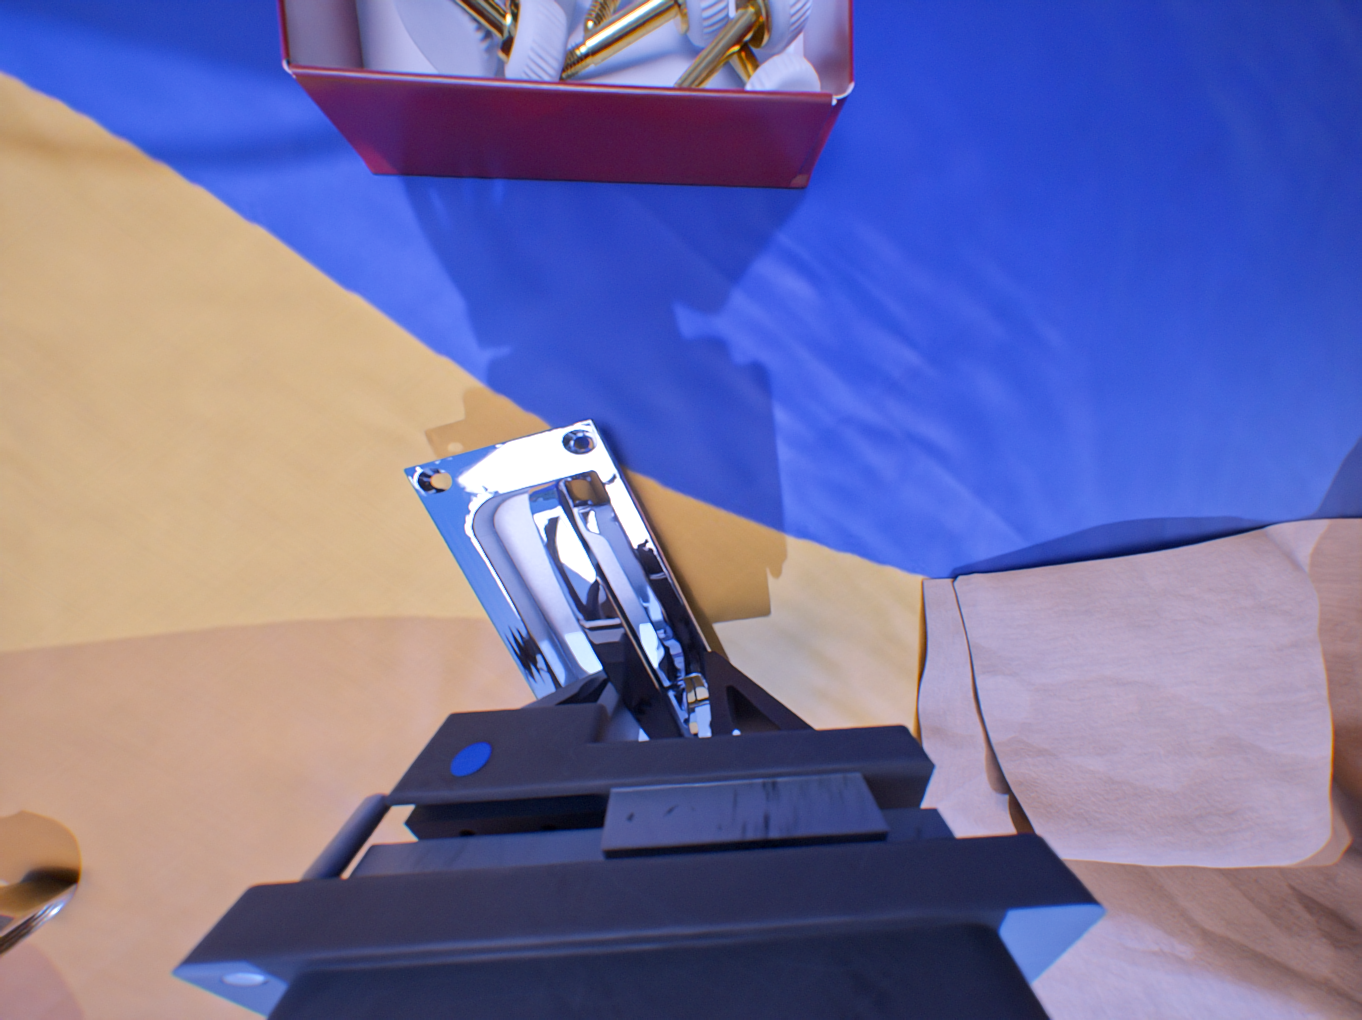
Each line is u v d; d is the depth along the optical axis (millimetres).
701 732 118
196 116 103
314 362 112
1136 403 130
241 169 105
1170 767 124
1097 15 115
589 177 109
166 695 120
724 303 118
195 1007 133
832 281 119
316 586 119
